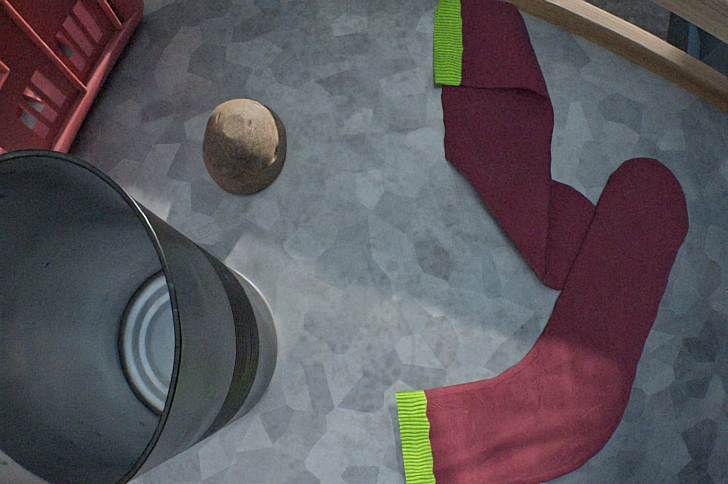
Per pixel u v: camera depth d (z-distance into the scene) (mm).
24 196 169
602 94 362
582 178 350
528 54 347
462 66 358
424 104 357
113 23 331
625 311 331
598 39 480
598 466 315
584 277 333
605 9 1388
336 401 322
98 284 278
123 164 348
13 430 173
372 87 359
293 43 365
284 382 324
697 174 352
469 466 312
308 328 330
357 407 322
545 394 322
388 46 365
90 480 164
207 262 203
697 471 313
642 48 461
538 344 328
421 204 345
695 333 331
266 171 331
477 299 335
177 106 355
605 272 334
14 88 266
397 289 335
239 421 319
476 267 338
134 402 306
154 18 369
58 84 306
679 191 346
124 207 198
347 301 334
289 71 361
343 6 371
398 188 347
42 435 188
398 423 320
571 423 318
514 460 313
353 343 329
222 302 194
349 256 338
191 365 146
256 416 320
